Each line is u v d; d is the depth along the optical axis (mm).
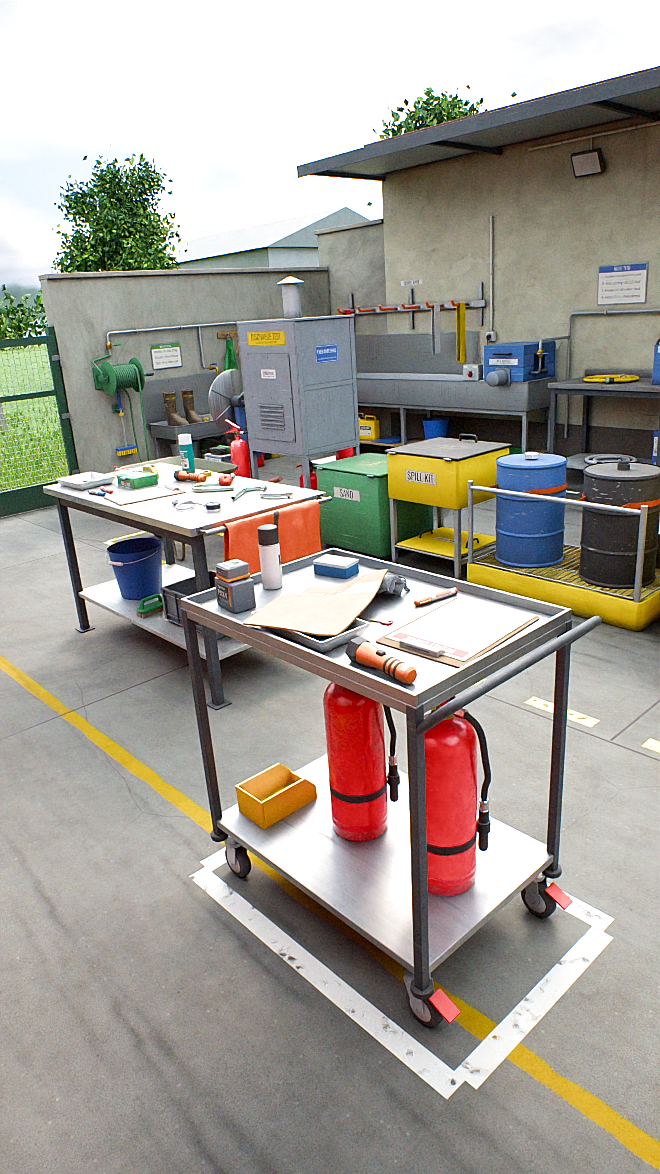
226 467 5375
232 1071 1630
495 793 2514
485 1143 1447
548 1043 1642
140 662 3679
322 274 8650
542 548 4063
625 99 5151
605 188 6134
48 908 2138
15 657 3832
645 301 6158
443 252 7476
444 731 1691
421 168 7380
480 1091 1549
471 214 7122
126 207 31502
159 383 7564
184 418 7788
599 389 6027
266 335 5038
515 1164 1405
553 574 4422
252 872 2232
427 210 7471
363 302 8439
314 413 5077
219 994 1827
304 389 4971
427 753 1691
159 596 3681
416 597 1906
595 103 5078
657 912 1974
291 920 2042
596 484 3641
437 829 1750
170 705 3246
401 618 1785
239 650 3231
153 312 7356
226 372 5905
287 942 1969
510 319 7141
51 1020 1780
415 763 1426
